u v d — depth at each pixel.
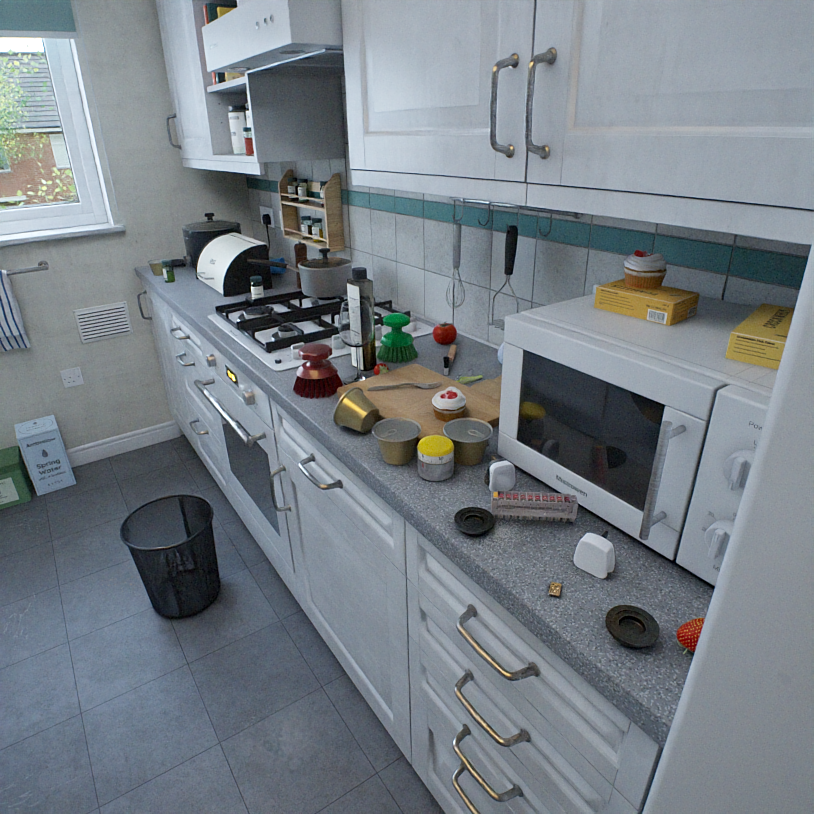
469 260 1.521
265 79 1.685
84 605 1.913
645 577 0.736
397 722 1.256
